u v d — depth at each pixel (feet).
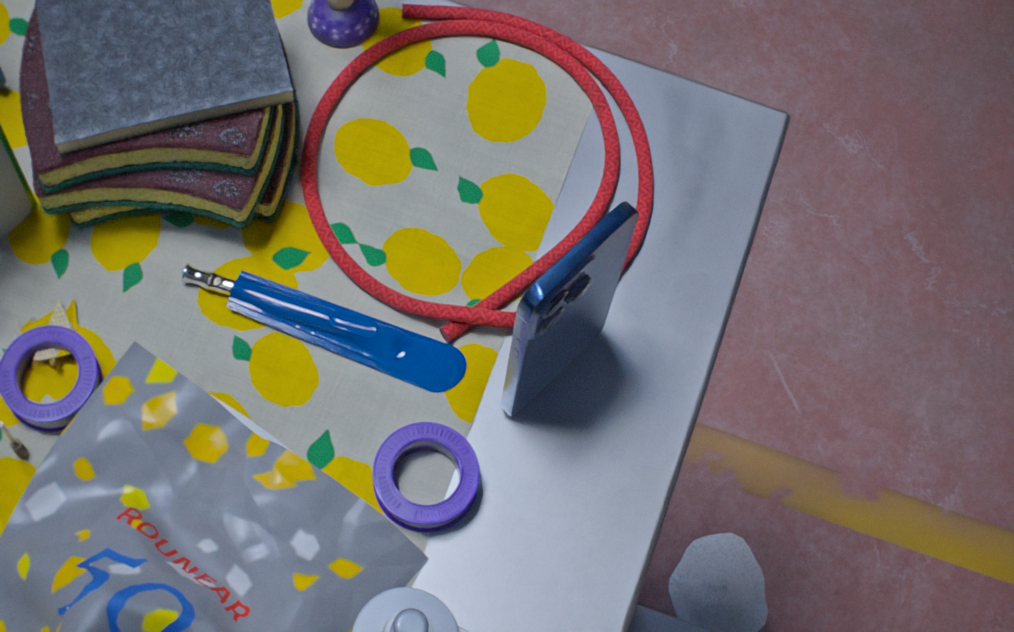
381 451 2.461
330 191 2.693
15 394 2.451
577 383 2.591
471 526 2.485
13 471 2.458
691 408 2.588
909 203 5.961
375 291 2.596
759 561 5.369
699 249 2.702
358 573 2.403
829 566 5.378
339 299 2.615
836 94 6.129
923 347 5.728
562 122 2.777
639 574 2.473
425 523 2.419
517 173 2.731
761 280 5.786
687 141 2.784
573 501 2.512
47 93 2.453
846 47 6.222
